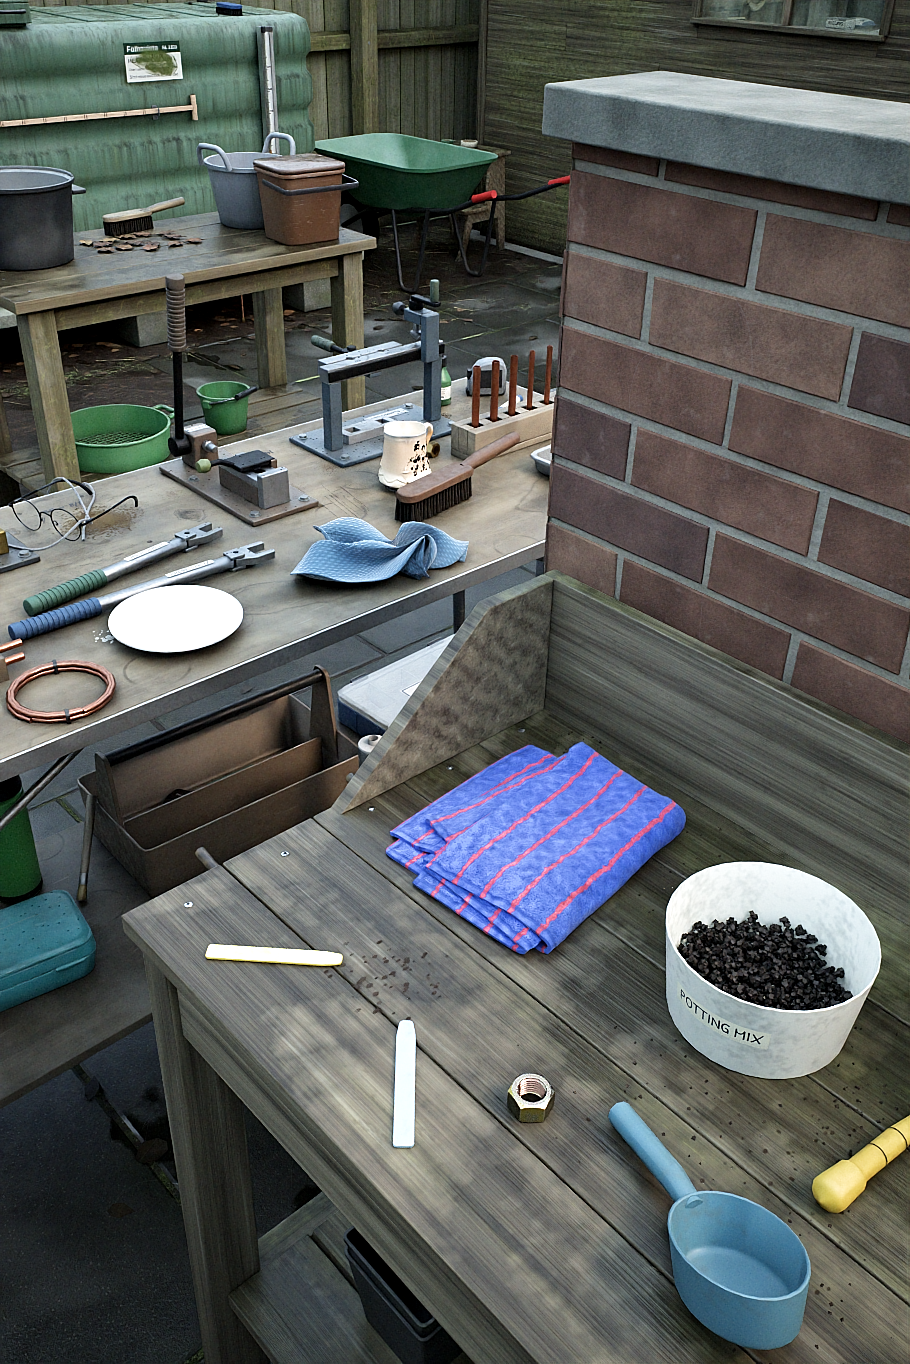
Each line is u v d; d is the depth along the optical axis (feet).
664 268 3.801
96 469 11.247
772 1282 2.717
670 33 18.458
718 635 4.148
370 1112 3.107
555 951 3.590
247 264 10.842
